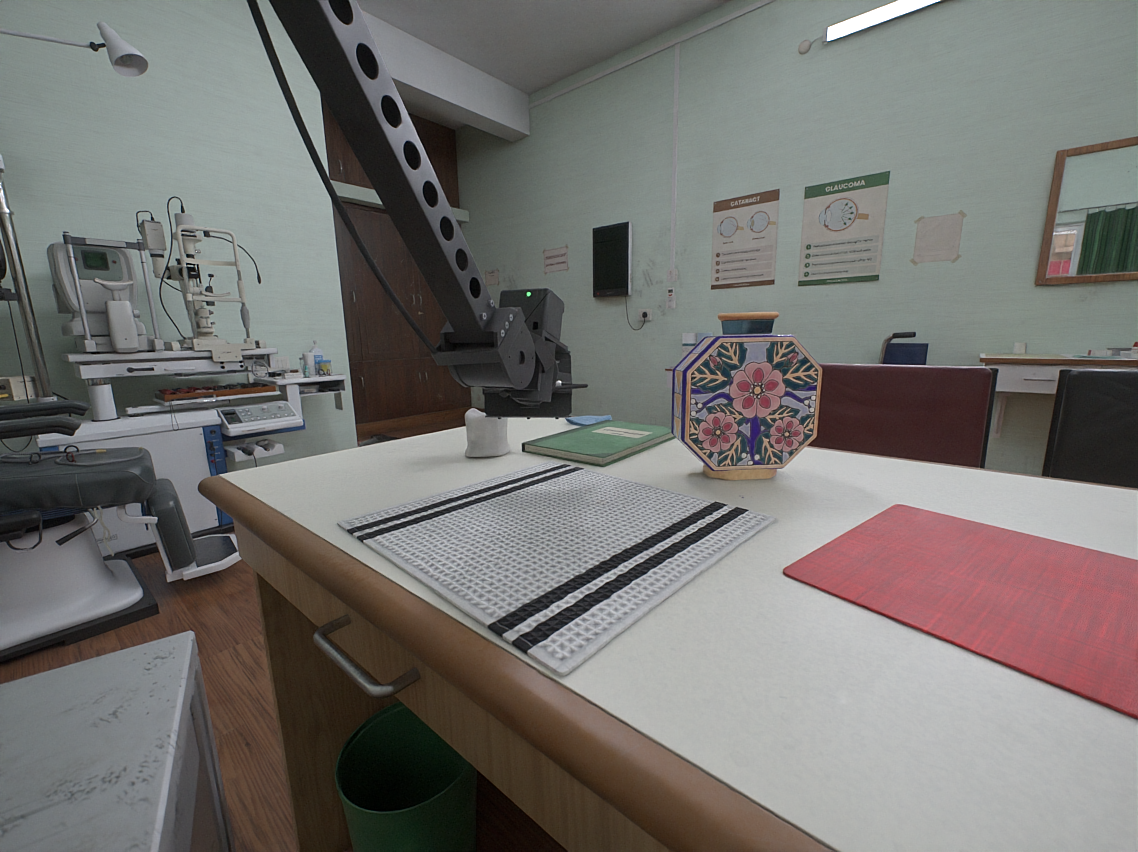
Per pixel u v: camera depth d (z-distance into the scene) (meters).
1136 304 2.197
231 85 2.647
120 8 2.290
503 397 0.619
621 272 3.854
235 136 2.686
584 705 0.259
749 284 3.292
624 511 0.528
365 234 4.371
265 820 0.953
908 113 2.610
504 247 4.774
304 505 0.574
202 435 2.266
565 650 0.299
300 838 0.827
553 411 0.627
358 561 0.430
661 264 3.701
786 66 2.948
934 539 0.447
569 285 4.318
